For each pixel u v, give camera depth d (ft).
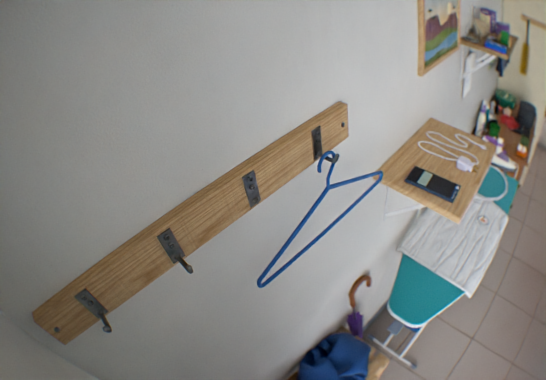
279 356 3.174
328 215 2.452
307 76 1.658
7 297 0.935
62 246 1.092
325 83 1.781
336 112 1.857
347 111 1.931
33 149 0.873
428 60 2.596
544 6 3.861
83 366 1.374
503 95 5.937
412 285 3.388
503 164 4.430
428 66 2.599
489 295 5.474
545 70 4.873
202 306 1.883
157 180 1.315
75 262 1.163
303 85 1.668
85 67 0.898
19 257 0.949
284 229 2.120
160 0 0.964
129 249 1.280
